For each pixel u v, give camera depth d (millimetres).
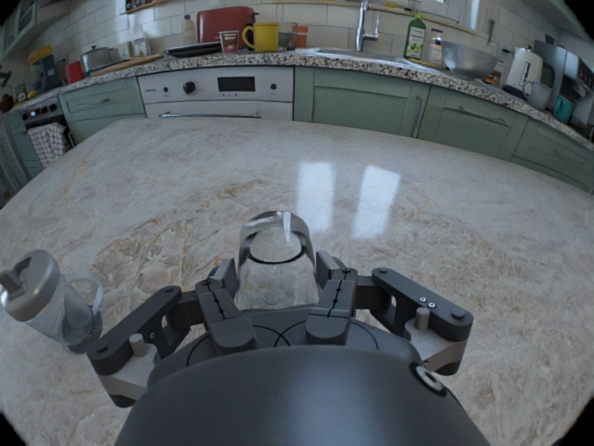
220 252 292
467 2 759
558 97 496
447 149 560
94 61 971
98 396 149
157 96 745
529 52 520
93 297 228
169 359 61
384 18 867
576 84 449
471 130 633
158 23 1005
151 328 81
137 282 251
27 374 134
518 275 260
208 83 695
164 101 757
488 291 246
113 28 1012
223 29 834
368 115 689
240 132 575
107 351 59
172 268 270
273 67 635
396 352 60
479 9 686
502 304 230
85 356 175
